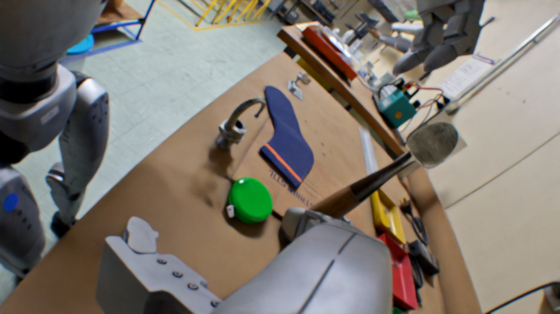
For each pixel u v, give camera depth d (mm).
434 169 815
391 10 2354
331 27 5989
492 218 508
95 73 1197
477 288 435
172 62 1777
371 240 80
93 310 112
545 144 462
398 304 316
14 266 338
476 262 478
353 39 4662
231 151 287
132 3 1900
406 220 582
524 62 658
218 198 233
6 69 172
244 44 3106
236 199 230
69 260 118
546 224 371
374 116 858
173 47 1915
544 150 458
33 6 124
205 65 2085
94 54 1262
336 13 6260
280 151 341
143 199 179
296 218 161
